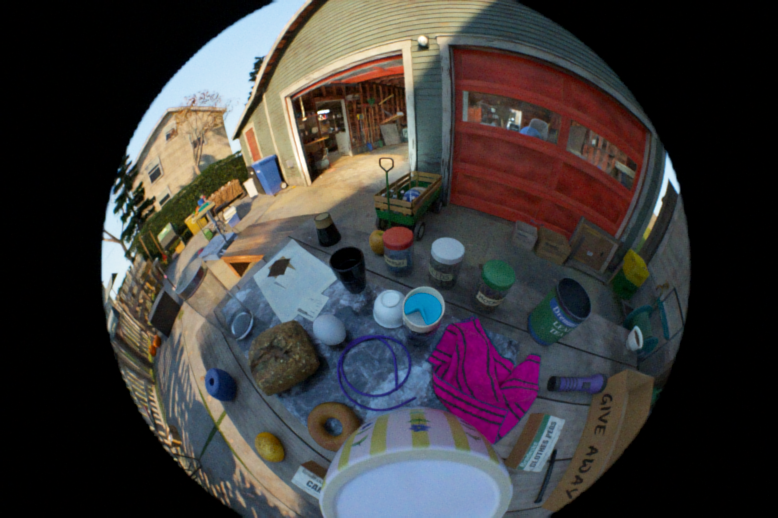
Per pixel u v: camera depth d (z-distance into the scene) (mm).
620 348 197
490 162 1660
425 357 329
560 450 108
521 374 262
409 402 269
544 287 1294
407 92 1350
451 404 249
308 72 1383
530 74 631
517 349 310
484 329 352
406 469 60
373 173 3465
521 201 1757
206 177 3014
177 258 2359
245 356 320
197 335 338
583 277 1291
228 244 1947
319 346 353
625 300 919
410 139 1803
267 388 232
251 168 2956
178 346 900
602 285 1163
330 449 180
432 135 1667
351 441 97
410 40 770
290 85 1581
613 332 244
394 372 312
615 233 1042
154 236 1719
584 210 1256
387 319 361
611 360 195
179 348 888
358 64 1366
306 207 2630
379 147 5875
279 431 208
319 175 3894
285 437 201
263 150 3208
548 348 293
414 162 2013
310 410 253
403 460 63
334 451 182
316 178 3749
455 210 2208
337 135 4789
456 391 267
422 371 310
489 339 336
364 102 4329
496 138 1415
